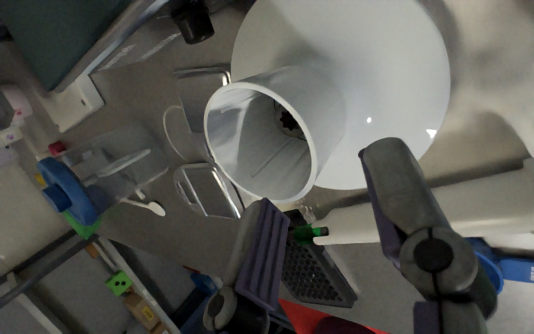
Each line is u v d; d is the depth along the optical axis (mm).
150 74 275
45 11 127
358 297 273
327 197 225
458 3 117
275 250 87
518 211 119
